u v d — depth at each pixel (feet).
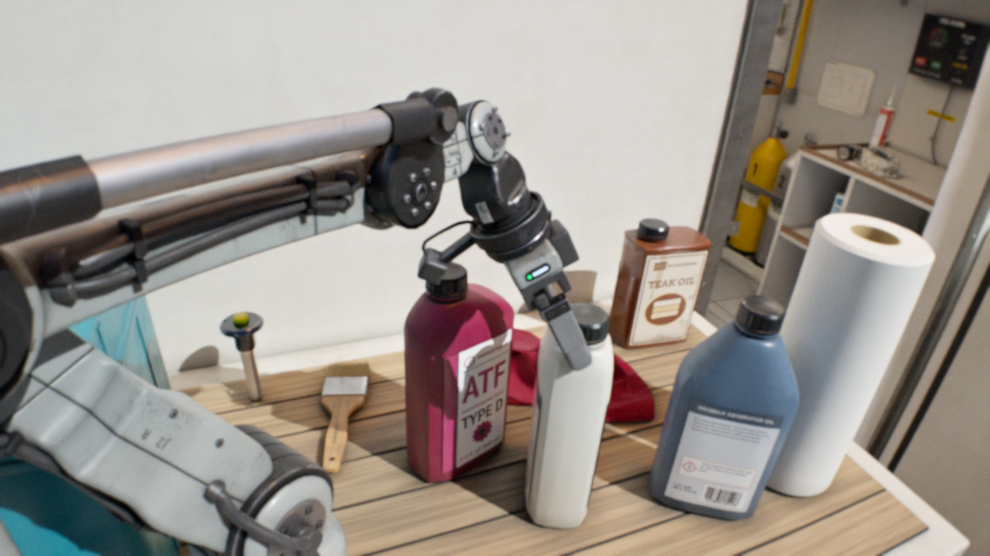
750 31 2.650
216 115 2.047
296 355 2.597
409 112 0.824
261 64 2.022
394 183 0.914
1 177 0.440
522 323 2.913
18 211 0.443
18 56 1.717
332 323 2.633
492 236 1.318
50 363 0.691
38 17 1.689
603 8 2.380
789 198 7.684
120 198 0.520
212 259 0.759
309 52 2.062
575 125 2.599
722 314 8.887
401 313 2.742
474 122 1.191
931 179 6.744
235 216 0.768
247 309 2.450
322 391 2.304
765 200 9.699
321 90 2.141
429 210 1.014
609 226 2.946
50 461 0.710
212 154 0.588
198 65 1.947
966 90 6.799
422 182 0.973
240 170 0.623
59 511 1.190
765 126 9.886
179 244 0.711
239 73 2.009
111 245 0.611
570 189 2.753
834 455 1.887
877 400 5.255
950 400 4.504
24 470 1.109
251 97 2.063
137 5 1.788
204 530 0.869
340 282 2.549
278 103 2.107
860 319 1.628
